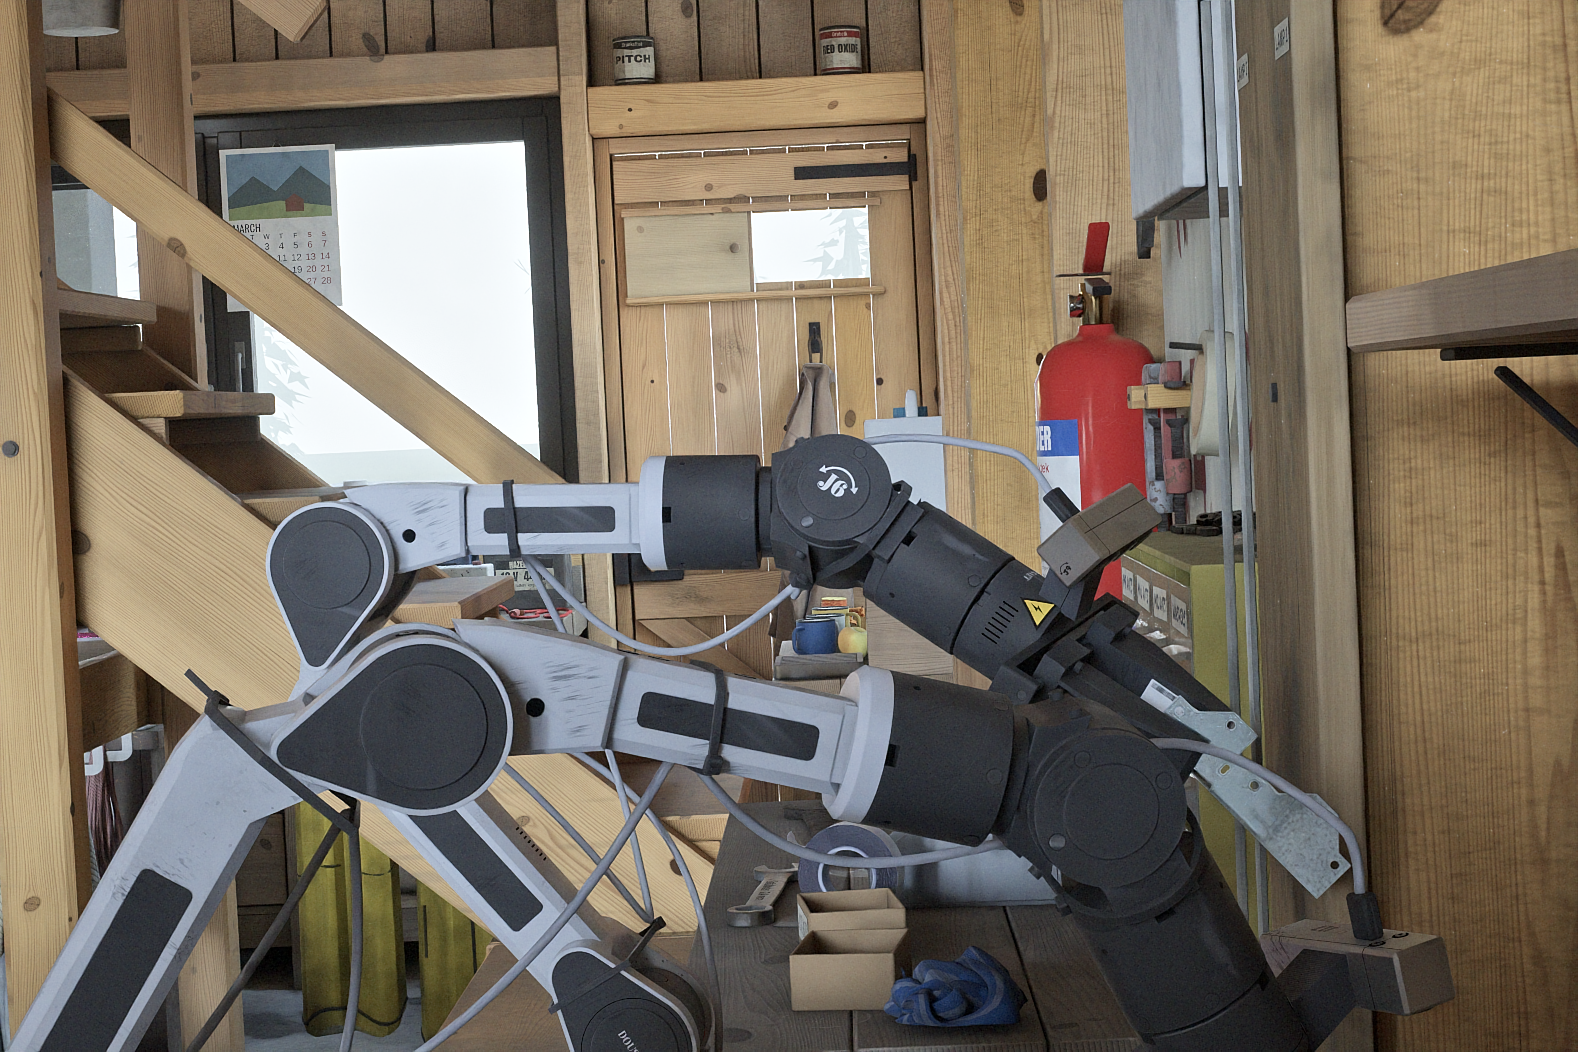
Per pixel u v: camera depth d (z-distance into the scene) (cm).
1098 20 349.1
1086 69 349.4
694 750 107.3
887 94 758.4
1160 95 213.3
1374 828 149.7
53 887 449.3
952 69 447.0
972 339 435.3
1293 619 153.5
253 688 460.3
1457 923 149.8
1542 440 148.7
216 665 460.3
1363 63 148.1
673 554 149.1
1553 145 148.1
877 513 147.0
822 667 582.0
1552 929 149.8
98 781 542.8
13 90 444.3
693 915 460.7
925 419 578.1
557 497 149.2
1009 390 435.4
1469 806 149.6
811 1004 210.4
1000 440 435.8
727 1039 202.2
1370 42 148.1
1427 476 148.9
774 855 285.3
